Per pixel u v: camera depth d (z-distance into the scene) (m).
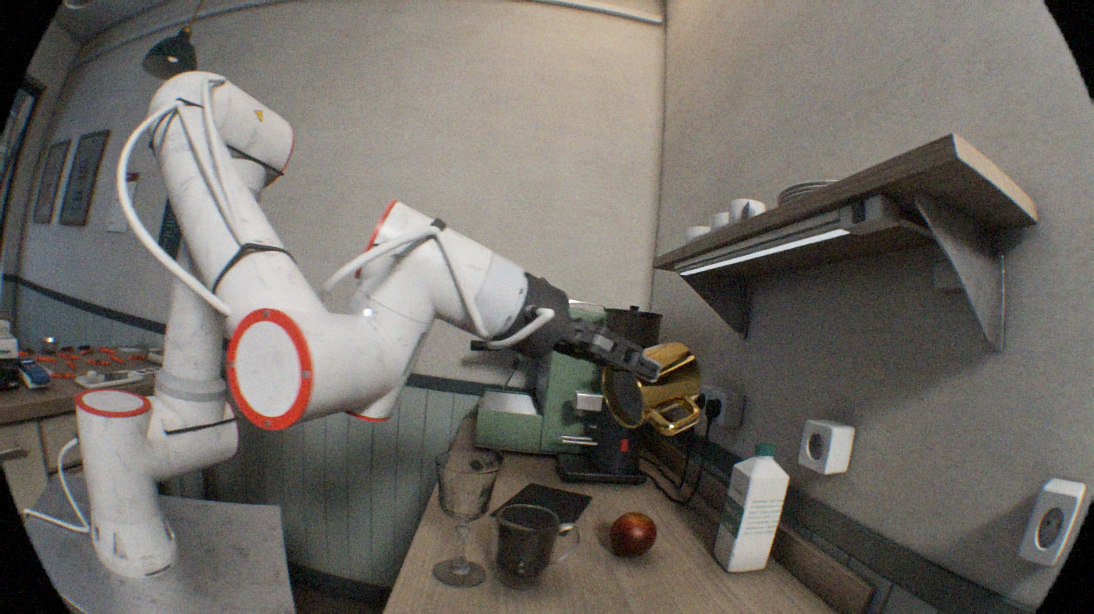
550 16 1.543
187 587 0.291
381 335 0.337
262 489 1.333
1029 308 0.229
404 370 0.364
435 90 1.480
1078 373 0.147
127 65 1.292
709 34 1.122
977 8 0.227
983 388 0.283
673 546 0.628
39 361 0.571
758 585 0.486
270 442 1.350
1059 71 0.119
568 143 1.523
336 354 0.260
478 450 1.074
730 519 0.569
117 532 0.249
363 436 1.395
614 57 1.562
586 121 1.534
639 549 0.565
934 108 0.357
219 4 1.377
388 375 0.336
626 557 0.587
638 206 1.539
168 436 0.361
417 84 1.474
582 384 1.103
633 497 0.855
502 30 1.519
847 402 0.514
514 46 1.520
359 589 1.350
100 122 1.265
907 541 0.332
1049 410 0.182
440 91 1.482
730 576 0.520
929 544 0.296
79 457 0.546
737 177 0.945
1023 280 0.239
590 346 0.379
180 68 1.051
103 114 1.268
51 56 0.815
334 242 1.418
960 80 0.300
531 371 1.473
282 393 0.229
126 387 0.776
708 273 0.847
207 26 1.368
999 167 0.264
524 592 0.468
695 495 0.880
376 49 1.462
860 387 0.492
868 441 0.454
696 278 0.843
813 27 0.608
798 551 0.510
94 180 1.255
